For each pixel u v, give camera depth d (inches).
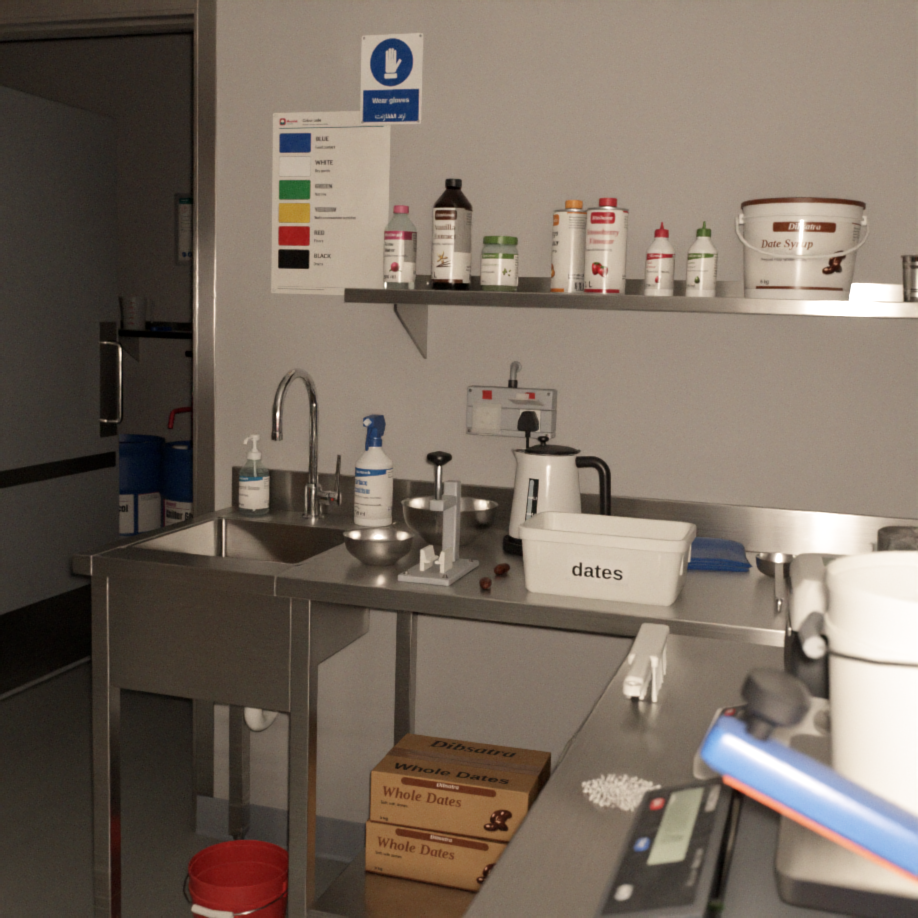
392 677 111.25
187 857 114.42
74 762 137.10
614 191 99.77
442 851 92.26
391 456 108.78
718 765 26.97
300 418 111.23
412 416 107.70
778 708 26.32
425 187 104.90
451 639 108.96
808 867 32.56
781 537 97.86
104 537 176.72
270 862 101.81
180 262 214.15
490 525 97.37
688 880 35.83
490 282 97.22
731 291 97.59
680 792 43.41
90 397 171.04
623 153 99.19
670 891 35.42
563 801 46.91
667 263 94.36
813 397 96.62
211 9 109.15
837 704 35.80
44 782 131.15
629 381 101.17
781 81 94.68
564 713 106.34
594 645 104.76
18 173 152.93
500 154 102.46
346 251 107.88
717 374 98.81
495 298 93.89
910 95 91.87
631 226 99.66
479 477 106.35
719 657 67.64
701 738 54.45
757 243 88.91
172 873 111.11
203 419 114.20
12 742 142.69
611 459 102.42
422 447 107.74
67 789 129.47
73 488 168.63
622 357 101.13
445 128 103.73
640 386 100.93
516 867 41.18
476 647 108.27
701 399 99.45
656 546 78.14
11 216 152.21
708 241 92.50
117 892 94.65
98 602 90.96
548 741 107.11
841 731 35.64
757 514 98.26
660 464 101.14
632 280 100.02
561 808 46.23
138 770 135.34
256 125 109.29
